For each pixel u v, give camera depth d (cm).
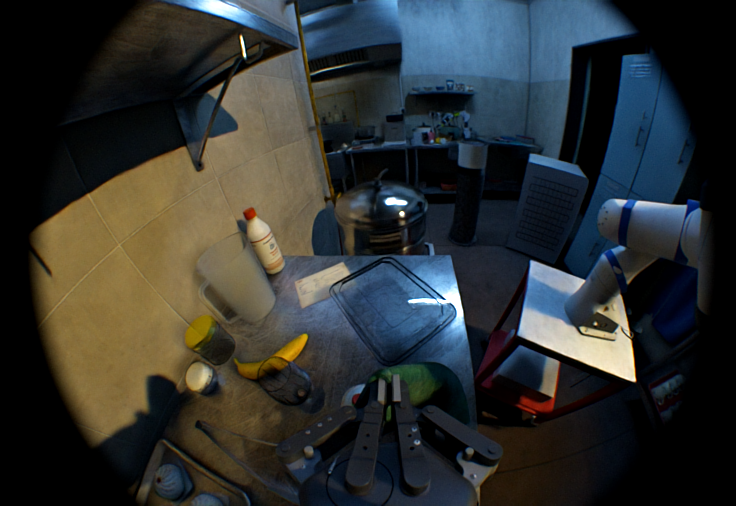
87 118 9.8
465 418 23.3
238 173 50.7
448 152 219.0
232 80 40.1
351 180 303.8
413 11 155.1
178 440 19.1
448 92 203.8
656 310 58.2
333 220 131.3
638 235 20.6
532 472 46.0
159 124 24.1
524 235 158.3
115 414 12.3
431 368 22.9
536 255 157.8
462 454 7.3
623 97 49.4
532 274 61.2
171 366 27.5
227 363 34.3
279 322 42.9
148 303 25.2
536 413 57.0
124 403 14.9
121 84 11.7
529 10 114.0
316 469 7.1
